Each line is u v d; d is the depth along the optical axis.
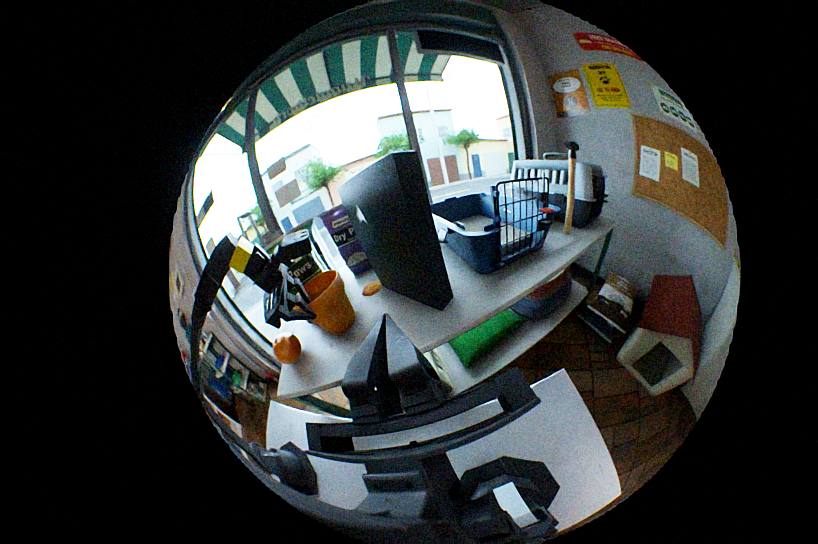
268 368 0.638
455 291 0.382
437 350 0.803
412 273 0.305
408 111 0.517
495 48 0.309
